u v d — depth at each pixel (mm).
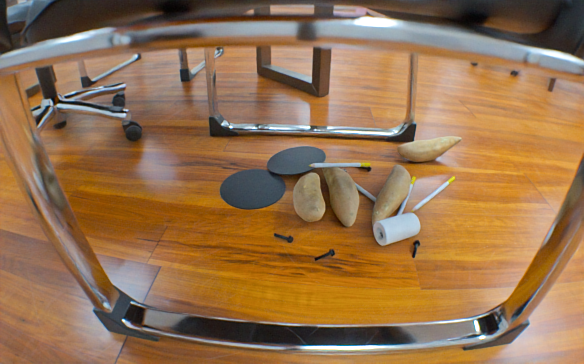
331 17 147
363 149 803
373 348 342
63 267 450
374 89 1235
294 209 601
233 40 154
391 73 1471
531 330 352
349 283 454
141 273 458
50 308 379
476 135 900
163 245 513
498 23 193
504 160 771
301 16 148
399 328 363
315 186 583
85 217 563
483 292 422
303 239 534
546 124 1031
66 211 269
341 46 154
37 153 224
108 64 1800
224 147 807
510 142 869
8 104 184
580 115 1187
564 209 235
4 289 389
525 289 299
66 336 345
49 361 308
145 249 502
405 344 343
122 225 550
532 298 283
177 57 1799
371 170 719
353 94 1171
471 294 422
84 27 210
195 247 512
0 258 444
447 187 662
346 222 548
